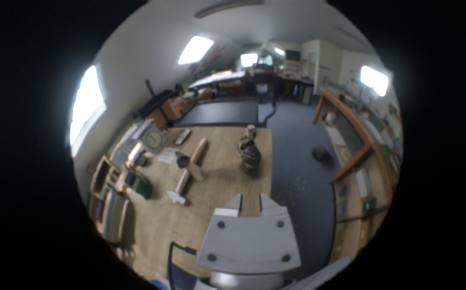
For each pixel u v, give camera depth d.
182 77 2.887
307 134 1.489
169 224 0.192
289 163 1.192
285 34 1.628
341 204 0.477
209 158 0.385
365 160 0.310
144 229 0.142
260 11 0.531
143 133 0.391
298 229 0.580
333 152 1.094
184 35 0.932
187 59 2.190
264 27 1.336
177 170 0.361
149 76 1.214
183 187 0.290
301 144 1.367
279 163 1.226
